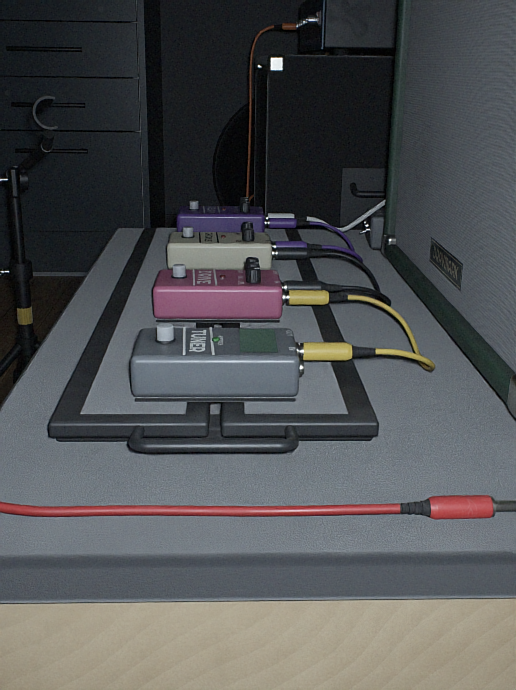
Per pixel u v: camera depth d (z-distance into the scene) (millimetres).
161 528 456
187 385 552
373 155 1376
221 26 2740
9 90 2234
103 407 550
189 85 2799
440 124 811
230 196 2793
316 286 765
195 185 2914
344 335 783
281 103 1342
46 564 427
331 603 453
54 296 2266
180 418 539
